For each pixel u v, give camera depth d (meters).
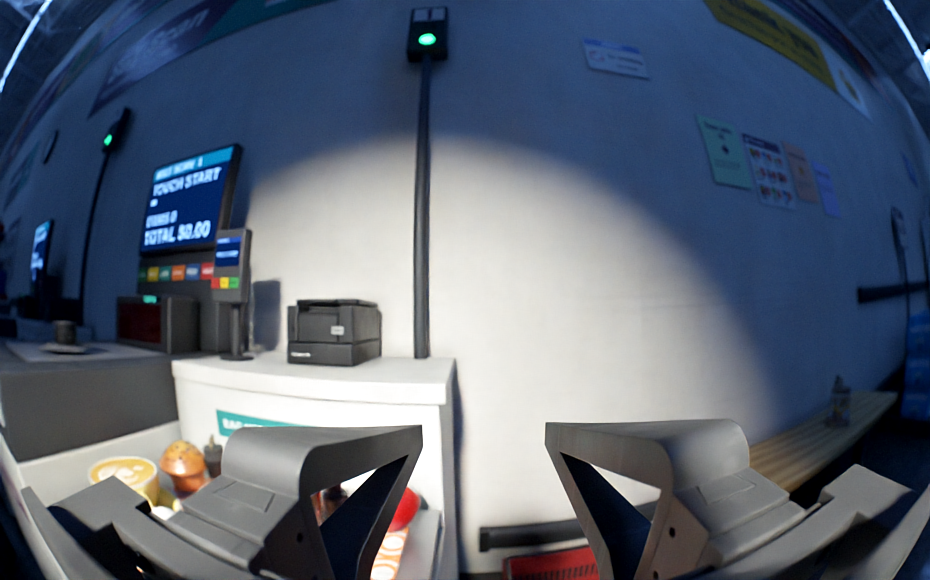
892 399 0.435
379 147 0.843
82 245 0.817
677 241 0.814
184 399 0.420
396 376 0.483
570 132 0.851
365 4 0.928
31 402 0.109
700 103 0.879
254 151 0.847
